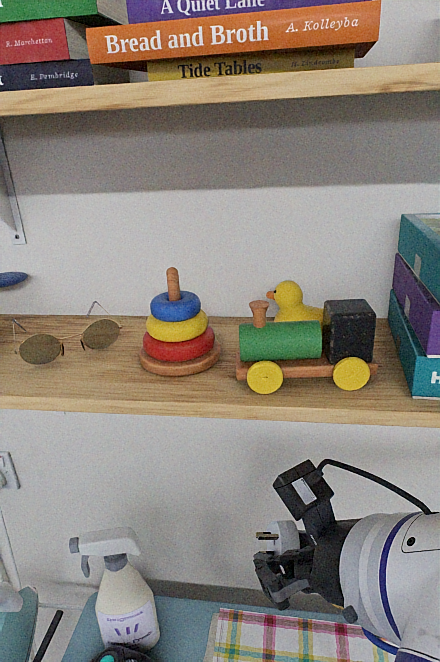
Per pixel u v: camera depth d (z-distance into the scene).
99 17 0.419
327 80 0.359
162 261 0.686
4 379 0.570
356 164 0.593
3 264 0.726
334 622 0.812
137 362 0.591
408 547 0.335
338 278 0.658
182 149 0.616
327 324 0.505
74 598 1.052
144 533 0.931
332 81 0.359
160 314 0.545
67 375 0.571
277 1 0.386
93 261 0.702
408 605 0.317
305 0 0.384
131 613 0.736
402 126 0.568
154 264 0.689
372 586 0.351
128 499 0.898
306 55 0.408
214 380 0.543
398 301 0.593
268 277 0.673
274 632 0.802
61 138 0.633
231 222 0.647
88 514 0.931
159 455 0.841
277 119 0.585
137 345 0.634
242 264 0.670
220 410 0.501
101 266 0.703
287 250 0.652
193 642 0.796
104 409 0.523
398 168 0.588
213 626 0.818
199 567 0.949
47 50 0.422
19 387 0.552
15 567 0.979
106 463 0.868
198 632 0.811
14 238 0.699
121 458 0.857
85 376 0.567
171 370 0.549
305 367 0.508
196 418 0.795
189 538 0.919
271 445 0.796
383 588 0.340
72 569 1.010
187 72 0.422
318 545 0.440
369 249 0.635
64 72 0.435
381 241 0.629
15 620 0.785
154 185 0.641
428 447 0.753
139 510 0.906
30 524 0.969
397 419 0.475
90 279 0.715
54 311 0.748
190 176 0.629
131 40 0.396
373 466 0.784
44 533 0.974
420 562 0.319
